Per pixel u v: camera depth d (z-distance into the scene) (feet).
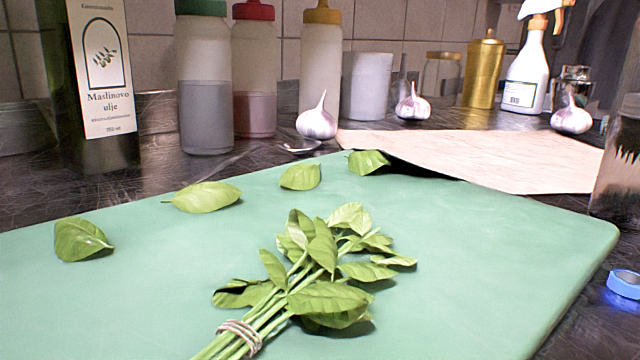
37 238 0.838
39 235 0.850
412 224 0.961
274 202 1.057
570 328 0.705
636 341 0.680
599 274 0.874
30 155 1.525
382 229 0.931
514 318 0.648
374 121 2.353
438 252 0.840
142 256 0.786
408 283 0.730
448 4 3.685
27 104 1.506
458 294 0.704
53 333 0.582
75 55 1.209
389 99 2.691
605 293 0.808
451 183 1.243
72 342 0.567
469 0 3.960
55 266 0.743
